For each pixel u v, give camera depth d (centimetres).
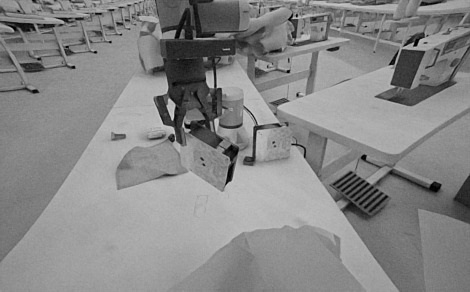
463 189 174.8
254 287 38.5
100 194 73.6
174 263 54.9
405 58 123.4
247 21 55.6
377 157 93.3
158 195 72.7
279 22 226.5
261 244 36.9
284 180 77.7
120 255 56.8
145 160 86.3
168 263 54.9
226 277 38.0
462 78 156.3
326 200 70.4
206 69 184.8
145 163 85.7
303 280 29.9
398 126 107.2
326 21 273.5
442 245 24.5
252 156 88.9
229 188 74.7
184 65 46.4
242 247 41.1
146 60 167.0
